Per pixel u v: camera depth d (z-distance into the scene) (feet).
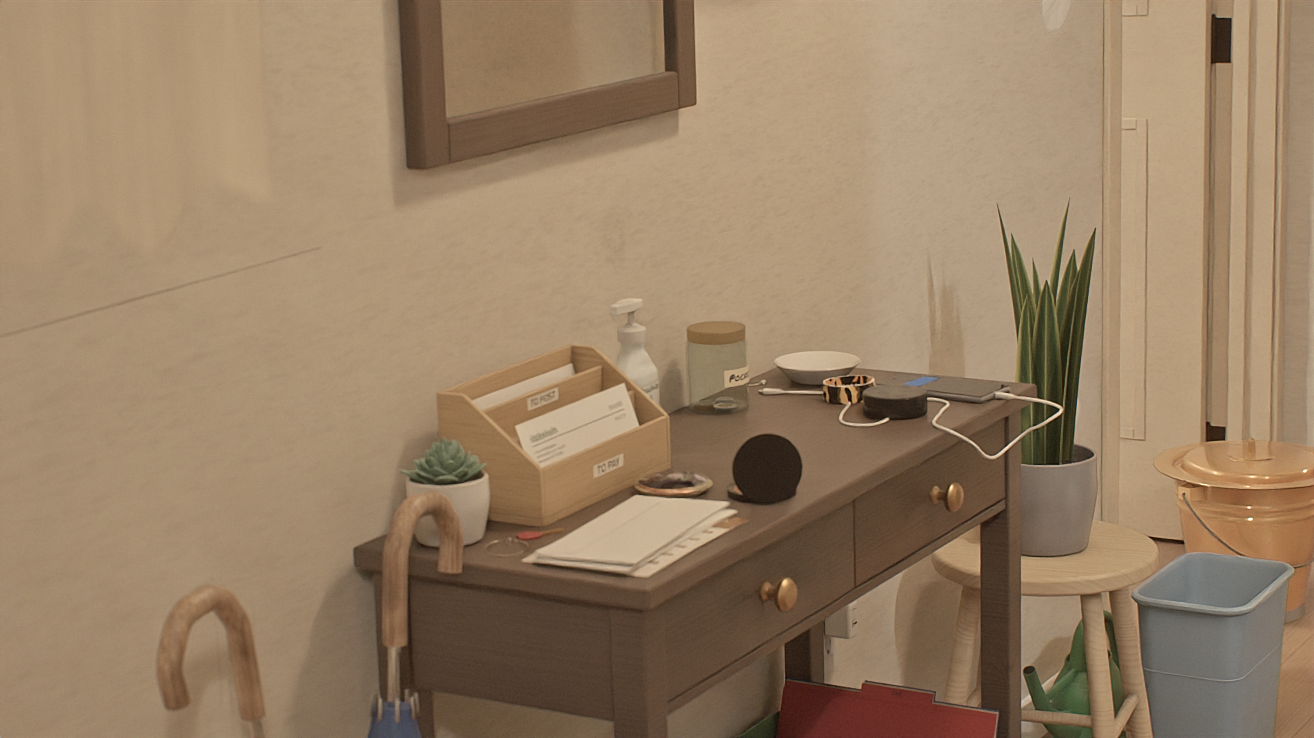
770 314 11.329
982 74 13.020
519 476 9.002
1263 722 13.725
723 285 10.954
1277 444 16.483
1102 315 14.668
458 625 8.762
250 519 8.429
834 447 9.938
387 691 8.945
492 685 8.741
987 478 10.656
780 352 11.436
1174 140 17.229
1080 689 13.943
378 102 8.825
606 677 8.503
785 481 9.183
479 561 8.625
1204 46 17.011
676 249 10.598
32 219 7.480
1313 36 16.946
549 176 9.756
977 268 13.163
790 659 11.510
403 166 8.975
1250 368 17.434
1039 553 12.350
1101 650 12.201
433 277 9.179
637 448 9.493
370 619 9.028
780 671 11.686
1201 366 17.458
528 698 8.677
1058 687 13.814
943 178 12.729
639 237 10.344
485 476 8.824
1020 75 13.425
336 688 8.894
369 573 9.001
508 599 8.637
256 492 8.443
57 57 7.512
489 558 8.655
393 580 8.299
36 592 7.621
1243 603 13.988
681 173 10.582
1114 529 12.776
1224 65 17.113
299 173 8.497
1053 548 12.334
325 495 8.754
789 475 9.183
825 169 11.658
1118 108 14.513
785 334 11.462
